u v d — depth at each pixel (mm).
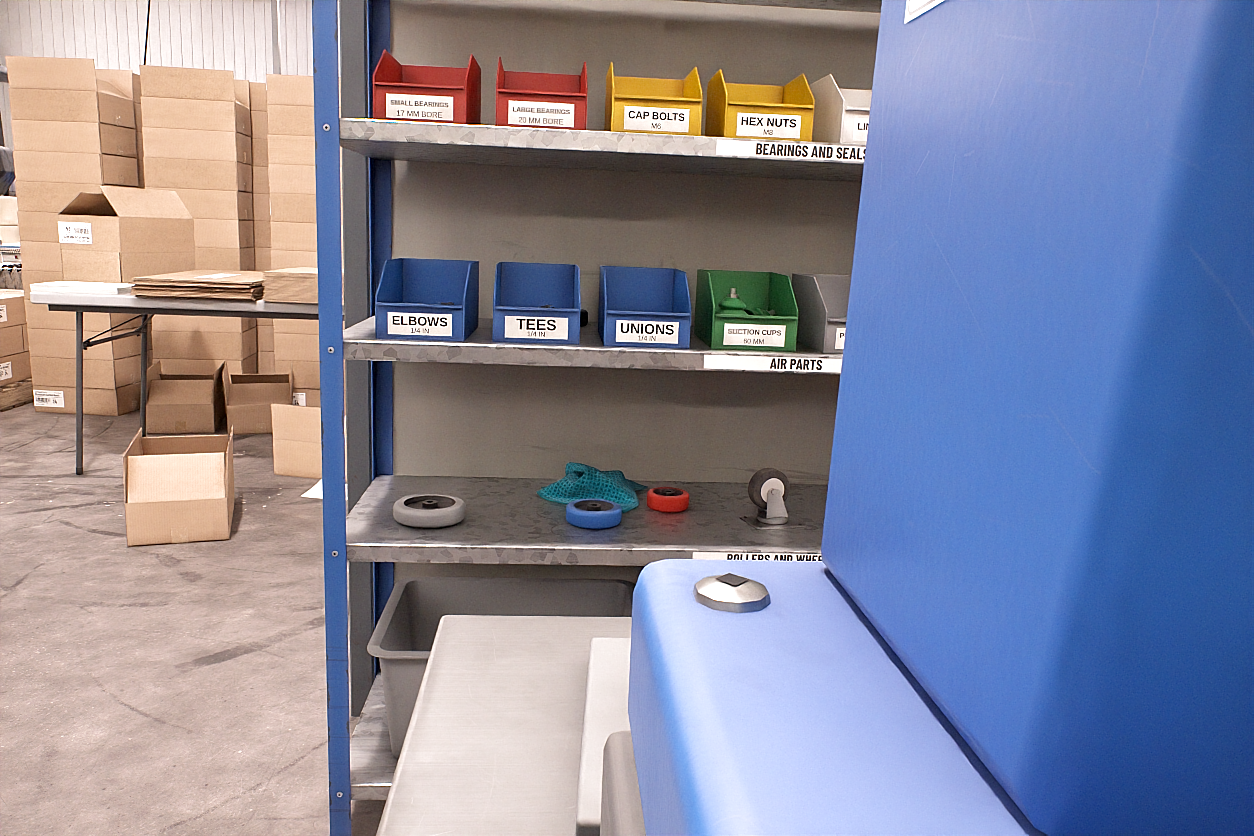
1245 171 88
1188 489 99
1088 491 105
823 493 1949
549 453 1977
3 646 2322
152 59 14011
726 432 1995
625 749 219
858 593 181
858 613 187
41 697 2088
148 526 3050
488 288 1901
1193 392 96
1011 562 121
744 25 1836
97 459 4097
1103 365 102
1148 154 95
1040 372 115
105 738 1937
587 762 309
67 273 3995
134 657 2294
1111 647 107
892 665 165
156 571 2848
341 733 1584
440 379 1931
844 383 193
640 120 1460
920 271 154
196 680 2193
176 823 1677
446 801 305
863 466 180
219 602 2640
